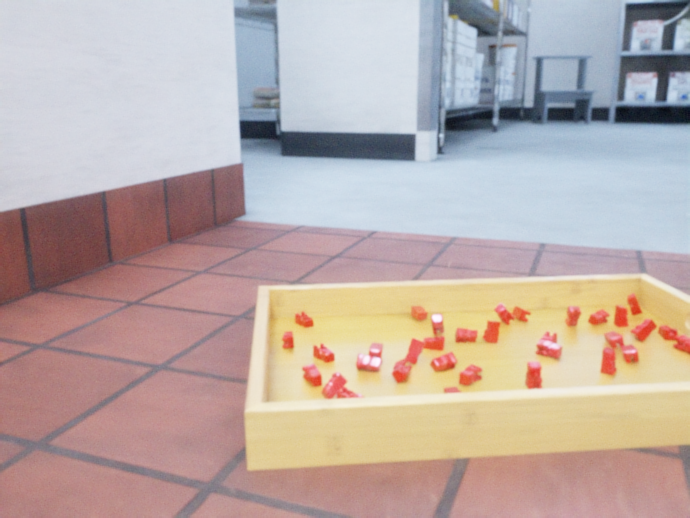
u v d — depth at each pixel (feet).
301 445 1.465
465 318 2.333
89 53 3.030
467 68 10.354
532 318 2.330
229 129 4.245
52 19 2.810
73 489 1.399
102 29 3.094
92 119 3.086
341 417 1.457
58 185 2.926
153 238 3.565
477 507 1.333
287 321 2.311
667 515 1.305
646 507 1.330
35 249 2.807
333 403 1.459
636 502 1.346
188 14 3.719
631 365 1.931
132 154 3.376
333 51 7.891
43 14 2.763
